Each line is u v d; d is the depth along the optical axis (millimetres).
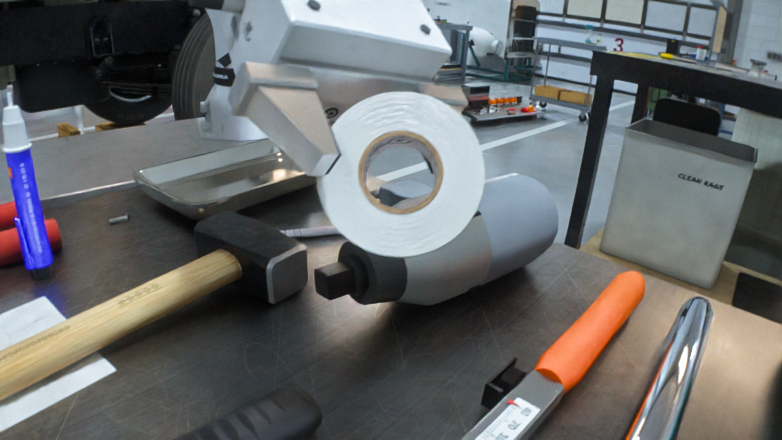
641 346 349
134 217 505
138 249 441
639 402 266
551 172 3615
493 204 386
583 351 301
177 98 2246
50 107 2445
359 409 283
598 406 290
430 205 209
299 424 244
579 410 287
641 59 1407
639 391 302
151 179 552
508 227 385
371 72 233
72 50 2237
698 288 1706
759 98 1205
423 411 284
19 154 334
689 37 7531
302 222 522
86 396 266
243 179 603
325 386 299
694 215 1668
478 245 362
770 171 1888
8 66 2136
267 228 405
